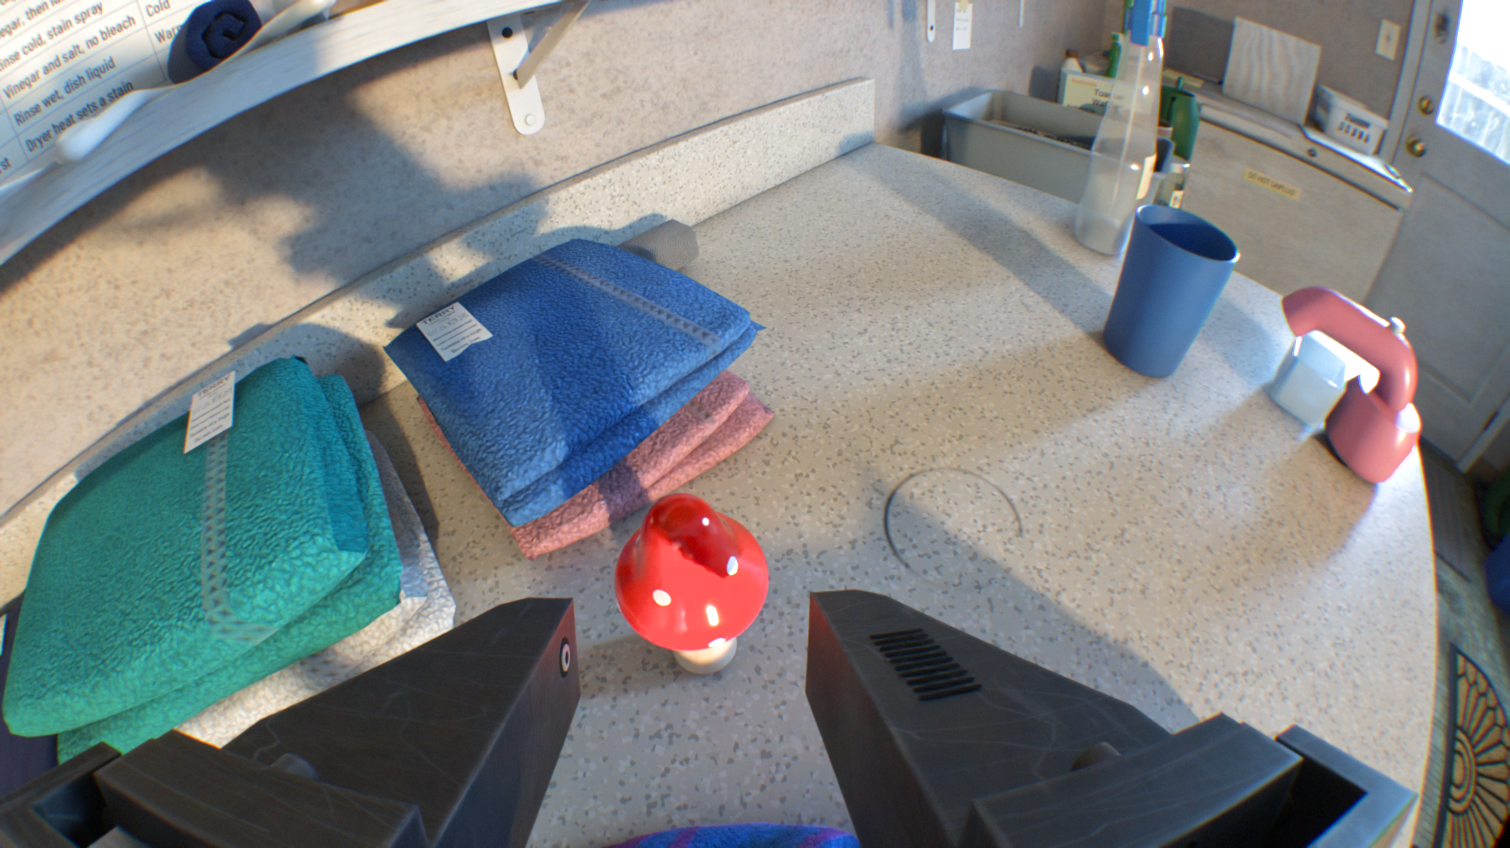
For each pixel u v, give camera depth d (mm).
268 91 122
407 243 344
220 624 126
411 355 275
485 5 149
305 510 157
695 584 134
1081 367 263
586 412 216
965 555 200
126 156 103
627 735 173
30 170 167
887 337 315
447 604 209
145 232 230
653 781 158
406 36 140
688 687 184
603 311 272
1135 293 231
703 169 443
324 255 311
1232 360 232
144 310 246
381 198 319
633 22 363
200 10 153
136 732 119
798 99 481
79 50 160
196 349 278
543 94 352
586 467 209
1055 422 239
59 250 196
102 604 132
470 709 64
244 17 172
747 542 151
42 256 190
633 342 247
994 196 440
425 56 291
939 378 281
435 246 339
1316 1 538
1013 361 279
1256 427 192
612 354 242
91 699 105
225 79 113
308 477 169
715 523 134
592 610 217
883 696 61
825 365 306
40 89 153
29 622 125
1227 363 232
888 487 236
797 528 230
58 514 179
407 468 299
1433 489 485
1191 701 118
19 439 208
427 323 295
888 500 230
